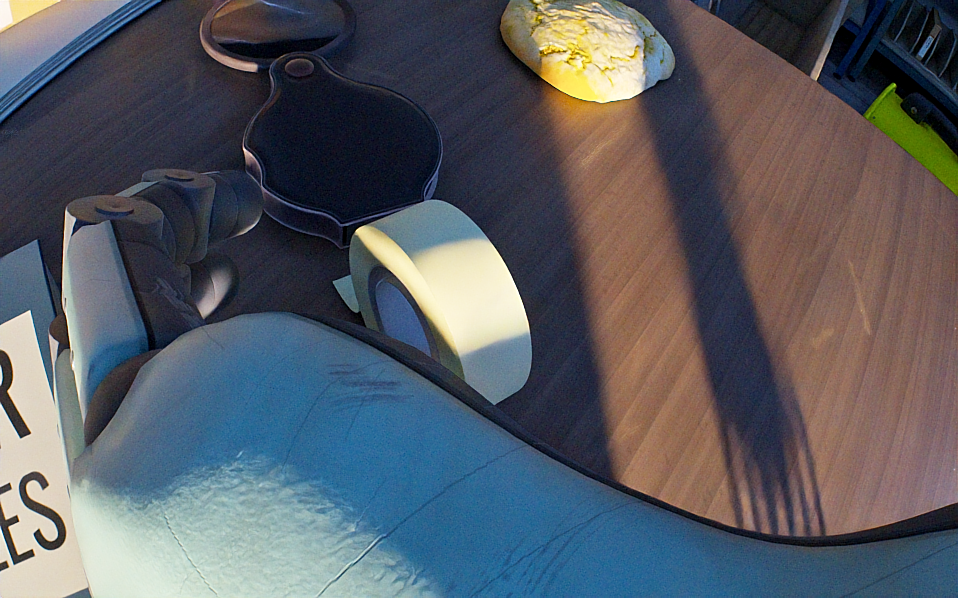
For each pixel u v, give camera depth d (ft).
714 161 0.894
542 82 0.908
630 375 0.671
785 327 0.752
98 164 0.680
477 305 0.474
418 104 0.761
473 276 0.478
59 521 0.399
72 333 0.201
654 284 0.744
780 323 0.754
